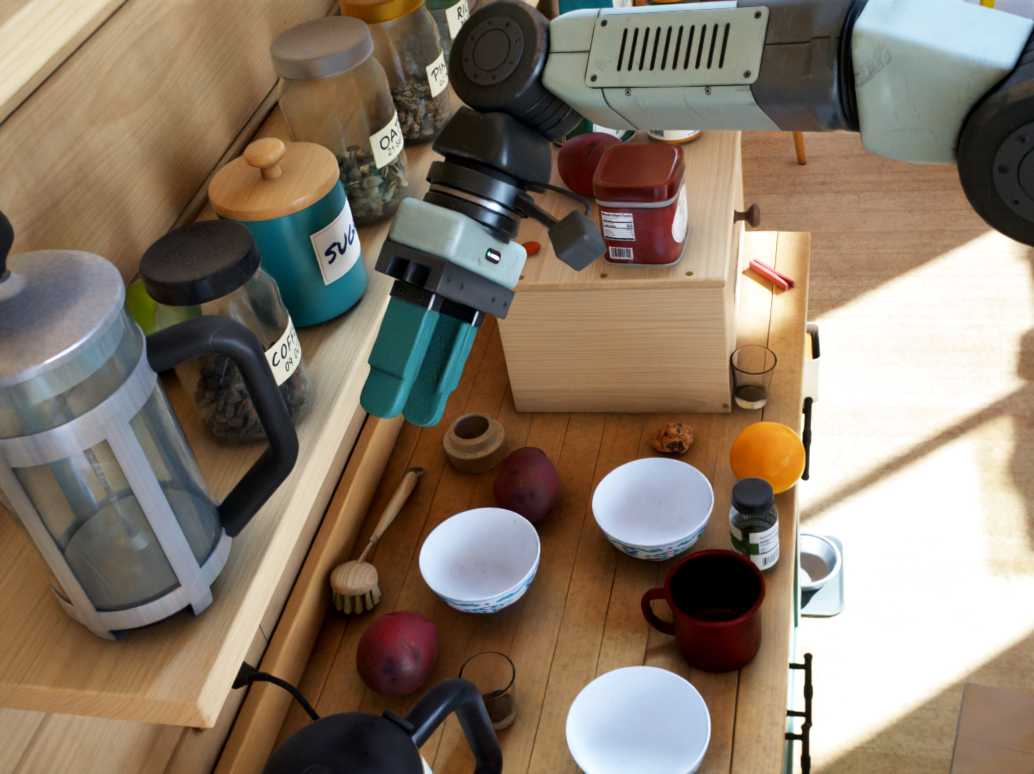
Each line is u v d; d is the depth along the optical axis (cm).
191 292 69.6
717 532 124.0
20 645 67.4
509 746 108.8
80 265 57.9
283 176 82.0
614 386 137.5
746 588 112.4
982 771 109.4
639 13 69.8
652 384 136.2
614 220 125.3
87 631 67.4
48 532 60.3
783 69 64.5
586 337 133.5
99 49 87.9
